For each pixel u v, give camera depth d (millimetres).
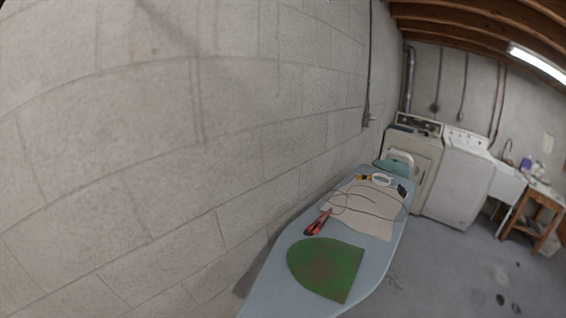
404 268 1302
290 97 609
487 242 1294
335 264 492
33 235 107
